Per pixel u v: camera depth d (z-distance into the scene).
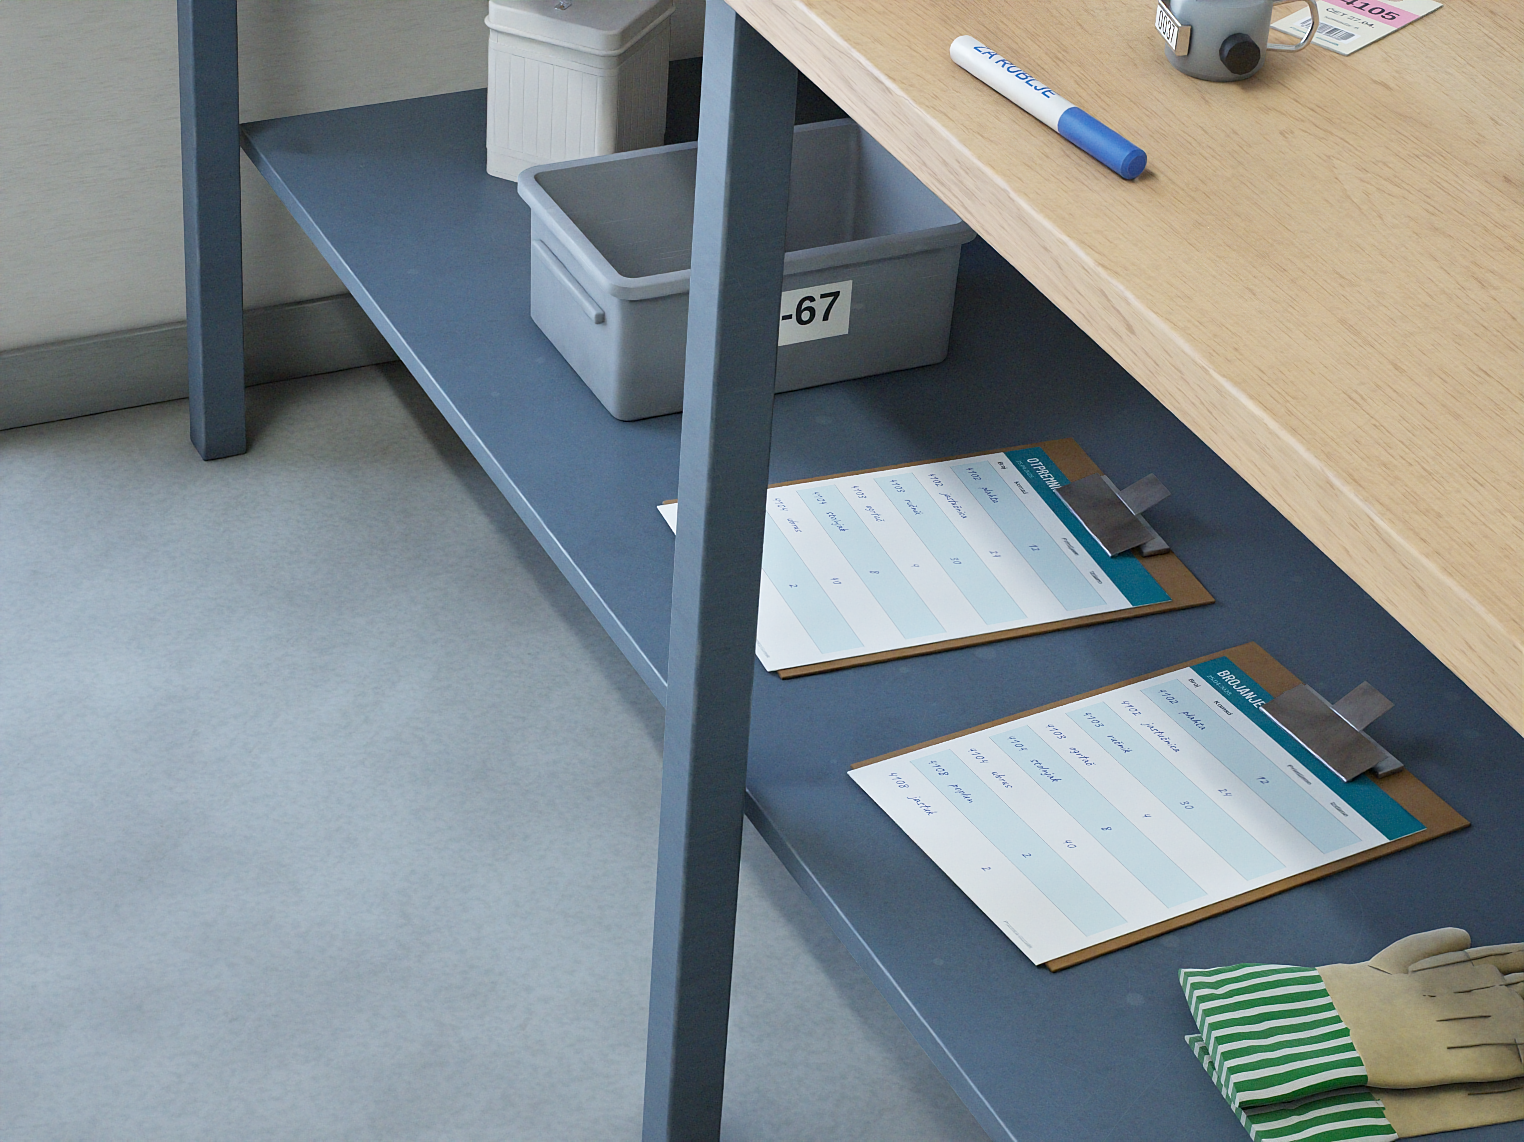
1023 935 2.024
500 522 2.935
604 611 2.301
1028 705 2.230
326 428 3.048
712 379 1.933
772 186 1.878
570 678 2.747
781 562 2.348
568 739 2.678
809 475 2.454
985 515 2.416
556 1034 2.385
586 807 2.606
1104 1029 1.963
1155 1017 1.975
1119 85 1.613
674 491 2.425
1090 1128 1.892
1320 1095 1.912
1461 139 1.587
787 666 2.244
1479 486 1.324
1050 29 1.662
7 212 2.913
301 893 2.497
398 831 2.566
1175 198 1.516
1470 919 2.069
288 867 2.522
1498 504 1.313
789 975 2.454
